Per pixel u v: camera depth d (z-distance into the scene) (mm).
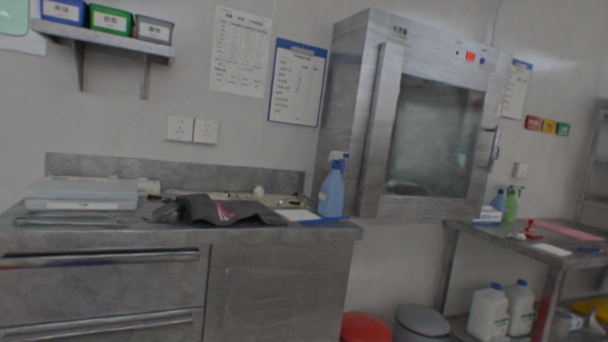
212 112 1233
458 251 1933
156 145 1175
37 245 676
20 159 1024
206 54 1190
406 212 1327
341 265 1026
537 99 1986
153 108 1150
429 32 1261
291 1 1282
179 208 836
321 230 950
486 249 2035
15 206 799
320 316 1027
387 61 1167
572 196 2325
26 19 2187
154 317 812
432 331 1467
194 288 847
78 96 1057
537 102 1991
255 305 928
